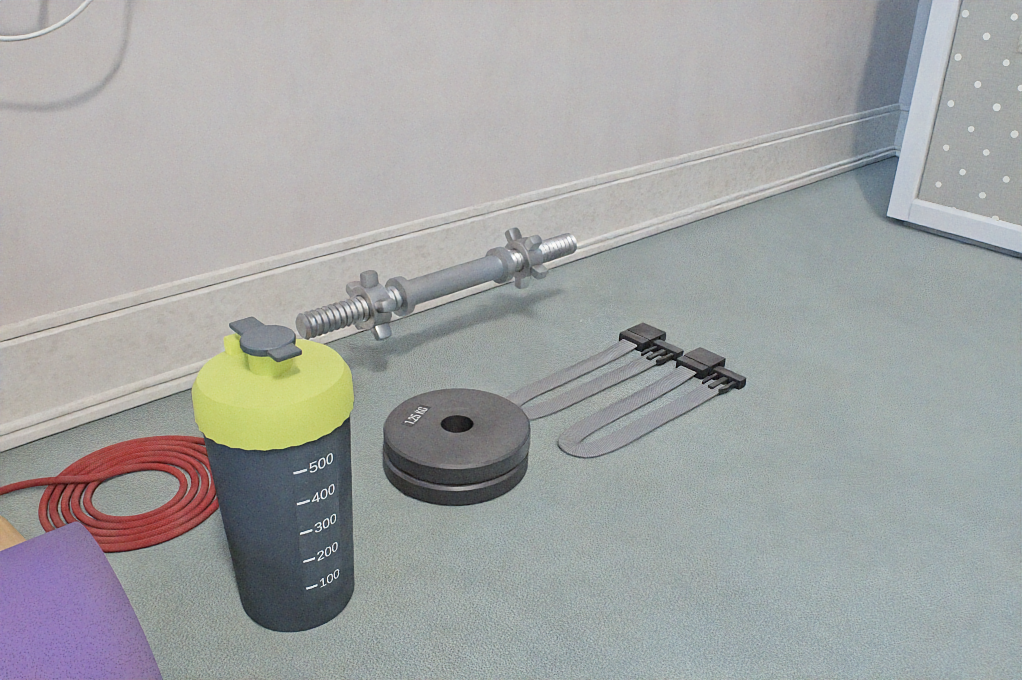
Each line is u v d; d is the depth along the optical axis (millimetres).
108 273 727
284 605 512
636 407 775
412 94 877
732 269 1097
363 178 873
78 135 671
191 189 752
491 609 549
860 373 850
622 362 860
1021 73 1088
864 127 1568
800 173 1461
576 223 1103
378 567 581
